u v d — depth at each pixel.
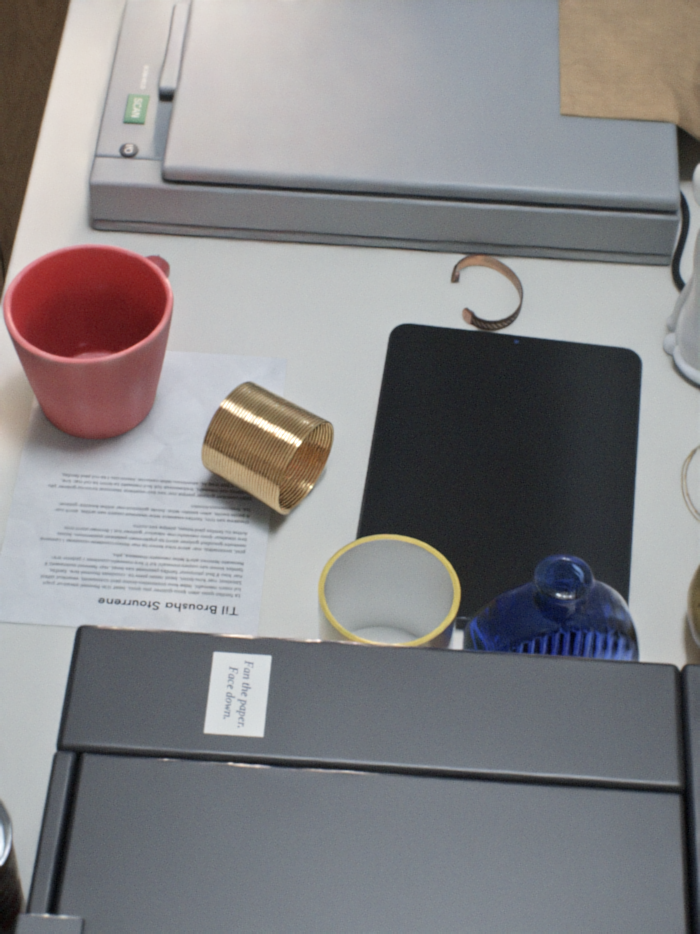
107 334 1.422
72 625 1.295
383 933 0.993
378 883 1.010
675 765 1.057
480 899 1.005
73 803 1.034
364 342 1.455
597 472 1.371
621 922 1.000
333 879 1.010
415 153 1.483
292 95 1.520
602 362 1.433
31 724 1.250
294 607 1.309
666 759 1.059
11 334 1.322
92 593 1.311
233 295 1.481
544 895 1.008
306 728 1.066
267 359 1.442
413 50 1.556
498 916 1.000
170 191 1.481
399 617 1.285
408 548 1.230
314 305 1.477
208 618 1.301
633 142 1.497
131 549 1.334
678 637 1.302
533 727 1.070
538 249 1.504
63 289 1.387
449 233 1.496
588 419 1.400
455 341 1.442
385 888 1.008
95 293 1.397
